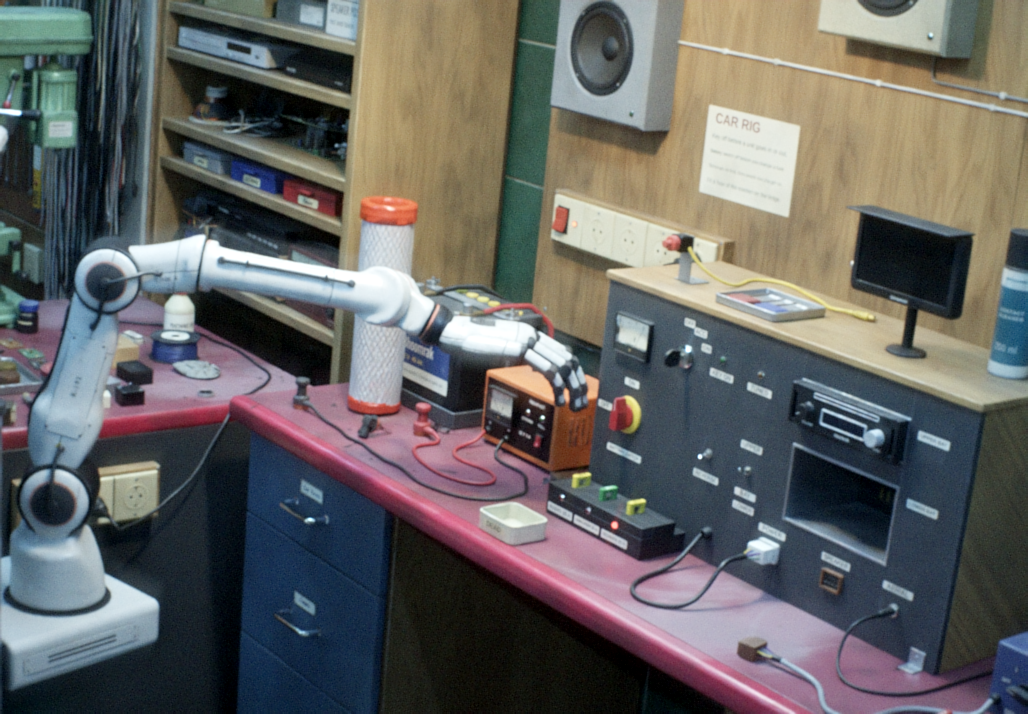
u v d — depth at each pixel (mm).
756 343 2455
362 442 2935
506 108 3459
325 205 3416
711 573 2535
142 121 3882
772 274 2940
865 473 2318
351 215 3303
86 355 2637
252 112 3962
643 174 3164
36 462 2670
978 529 2227
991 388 2228
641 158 3164
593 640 3194
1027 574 2331
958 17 2537
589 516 2634
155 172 3900
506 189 3508
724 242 2985
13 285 4546
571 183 3321
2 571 2837
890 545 2296
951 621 2247
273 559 3126
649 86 3042
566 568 2504
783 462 2435
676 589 2466
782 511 2444
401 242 3016
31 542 2692
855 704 2157
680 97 3071
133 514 3141
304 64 3441
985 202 2585
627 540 2571
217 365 3477
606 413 2718
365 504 2873
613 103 3103
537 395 2886
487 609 3011
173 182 3922
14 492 3005
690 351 2554
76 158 4035
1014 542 2289
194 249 2612
